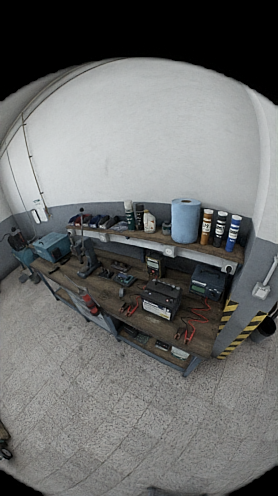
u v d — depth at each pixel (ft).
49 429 3.376
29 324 7.178
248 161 1.644
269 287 2.107
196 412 3.673
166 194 3.131
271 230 1.597
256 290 2.243
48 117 2.393
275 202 1.307
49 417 3.765
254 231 1.992
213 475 1.486
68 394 4.536
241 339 3.459
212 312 3.285
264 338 4.455
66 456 2.580
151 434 3.354
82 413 4.004
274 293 2.142
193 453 2.553
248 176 1.856
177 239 3.062
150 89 1.218
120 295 3.964
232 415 3.230
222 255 2.611
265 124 0.581
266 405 2.970
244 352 4.796
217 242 2.728
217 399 3.825
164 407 4.005
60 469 1.987
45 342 6.301
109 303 3.910
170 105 1.471
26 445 2.497
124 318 3.515
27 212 7.926
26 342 6.333
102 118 2.210
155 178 2.975
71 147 3.238
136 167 2.985
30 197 6.478
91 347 5.985
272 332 4.254
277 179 1.071
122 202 3.950
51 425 3.521
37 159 4.175
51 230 7.555
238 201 2.323
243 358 4.637
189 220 2.655
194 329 3.017
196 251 3.041
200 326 3.085
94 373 5.151
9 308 8.307
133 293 4.062
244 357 4.653
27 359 5.634
